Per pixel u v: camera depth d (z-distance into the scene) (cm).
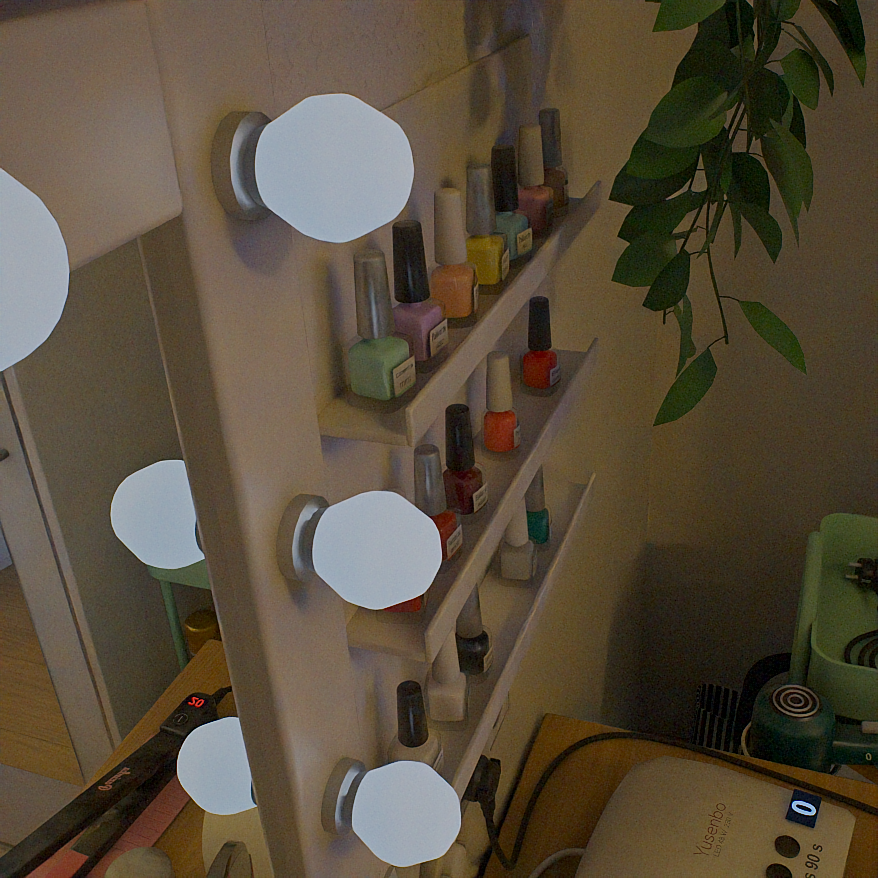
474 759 62.6
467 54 63.5
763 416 154.8
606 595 140.0
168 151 29.0
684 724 189.9
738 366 152.4
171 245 31.2
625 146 114.2
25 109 23.8
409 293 50.5
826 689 107.2
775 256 58.9
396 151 30.0
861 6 124.5
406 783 44.1
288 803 43.0
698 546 170.1
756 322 59.8
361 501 37.4
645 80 120.8
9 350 16.8
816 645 107.3
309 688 42.4
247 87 32.5
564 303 95.9
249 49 32.3
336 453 51.2
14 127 23.5
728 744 164.0
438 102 58.3
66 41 24.7
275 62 42.3
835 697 107.0
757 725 101.9
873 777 130.2
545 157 72.2
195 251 31.1
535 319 75.0
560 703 118.2
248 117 31.4
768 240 58.6
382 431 46.7
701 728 165.6
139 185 28.0
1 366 17.2
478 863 91.0
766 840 78.7
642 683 188.8
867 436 150.5
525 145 67.3
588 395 111.7
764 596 170.2
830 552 130.8
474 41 64.4
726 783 84.2
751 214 58.2
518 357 80.9
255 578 37.2
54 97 24.6
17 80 23.4
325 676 43.7
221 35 30.8
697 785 84.0
